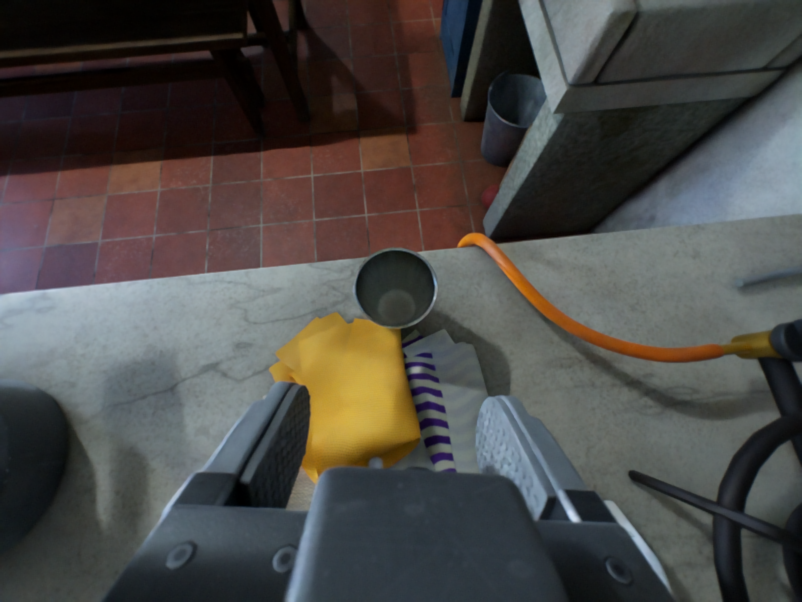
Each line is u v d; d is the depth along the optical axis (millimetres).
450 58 1470
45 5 1072
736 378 314
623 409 306
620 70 611
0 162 1434
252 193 1397
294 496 252
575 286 339
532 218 1189
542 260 347
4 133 1476
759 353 254
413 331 322
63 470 287
